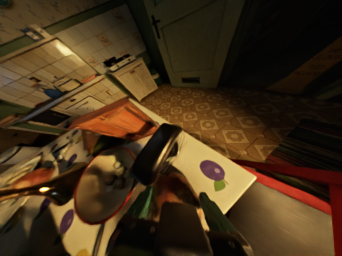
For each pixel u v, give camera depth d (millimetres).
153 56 1711
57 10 905
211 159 177
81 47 1157
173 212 60
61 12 924
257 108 906
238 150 727
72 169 260
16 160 1021
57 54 1024
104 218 131
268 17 969
